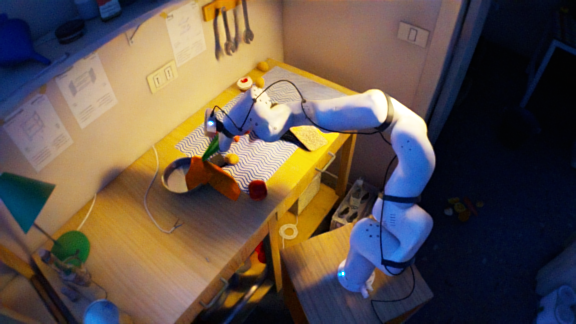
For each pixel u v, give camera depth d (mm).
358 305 1018
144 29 953
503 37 3383
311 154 1187
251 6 1321
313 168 1178
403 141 712
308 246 1159
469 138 2441
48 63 579
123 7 744
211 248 949
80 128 913
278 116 858
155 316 810
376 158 1791
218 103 1373
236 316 1473
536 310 1550
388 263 803
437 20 1101
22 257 874
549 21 2582
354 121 766
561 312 1328
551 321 1354
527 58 3324
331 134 1252
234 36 1326
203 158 1015
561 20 2335
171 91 1179
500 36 3400
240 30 1339
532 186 2128
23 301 815
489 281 1694
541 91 2904
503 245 1839
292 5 1458
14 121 710
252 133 1255
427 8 1105
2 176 616
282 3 1483
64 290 774
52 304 837
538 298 1595
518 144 2295
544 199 2050
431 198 2082
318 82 1465
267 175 1125
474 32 1371
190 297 851
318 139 1214
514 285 1663
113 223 995
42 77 559
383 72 1412
